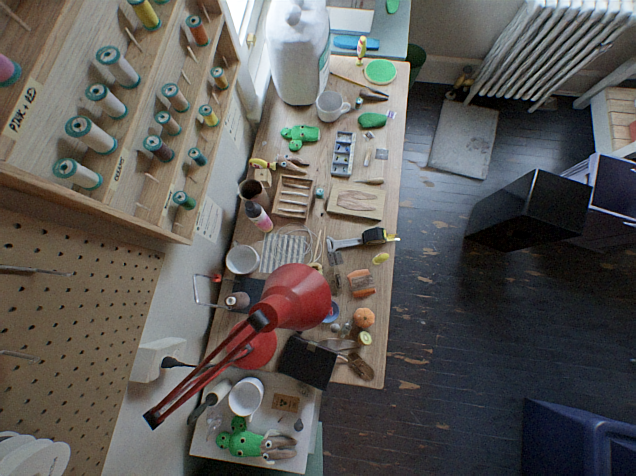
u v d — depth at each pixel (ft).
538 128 5.762
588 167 4.191
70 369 1.097
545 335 4.746
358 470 4.295
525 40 4.404
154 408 1.214
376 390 4.572
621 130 4.979
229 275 2.618
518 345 4.713
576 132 5.725
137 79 1.136
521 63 4.976
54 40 0.778
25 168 0.877
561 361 4.640
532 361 4.647
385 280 2.584
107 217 1.138
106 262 1.201
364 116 2.962
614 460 3.090
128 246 1.320
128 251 1.341
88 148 1.078
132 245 1.346
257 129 3.100
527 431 4.296
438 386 4.573
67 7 0.800
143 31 1.222
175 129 1.457
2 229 0.801
